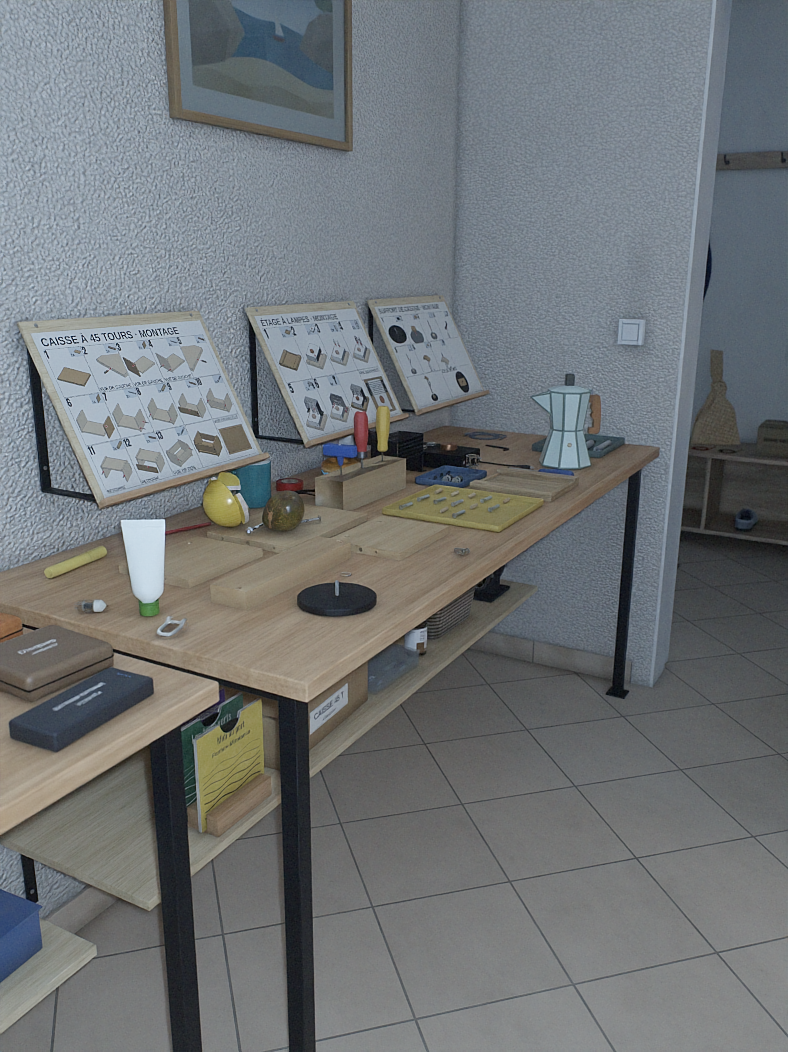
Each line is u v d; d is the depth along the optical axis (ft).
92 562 5.332
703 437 14.445
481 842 7.030
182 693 3.740
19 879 5.613
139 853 5.277
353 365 7.519
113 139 5.431
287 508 5.605
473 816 7.358
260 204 6.685
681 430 9.051
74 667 3.779
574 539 9.632
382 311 8.198
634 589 9.446
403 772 7.980
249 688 4.154
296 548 5.295
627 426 9.072
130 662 4.022
